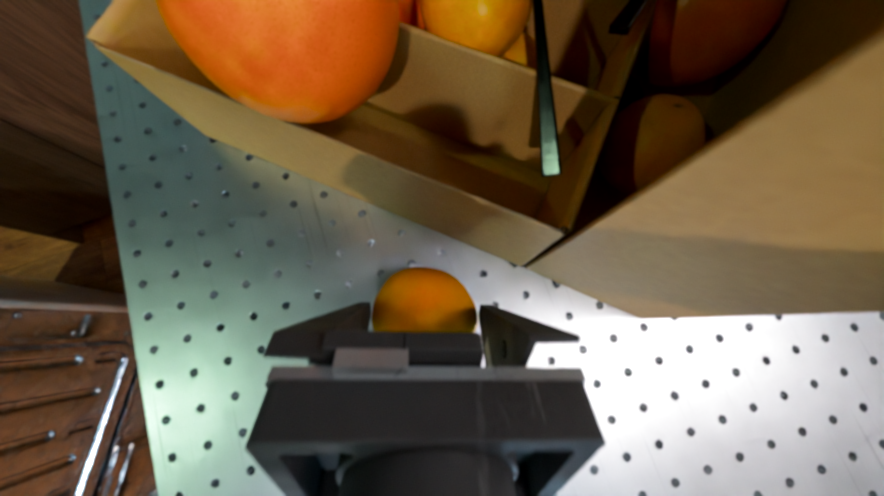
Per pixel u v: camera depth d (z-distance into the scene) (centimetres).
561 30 23.8
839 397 24.2
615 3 20.8
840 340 24.9
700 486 23.0
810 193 7.9
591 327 25.1
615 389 24.2
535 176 27.3
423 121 27.1
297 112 15.2
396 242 26.3
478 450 9.6
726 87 26.9
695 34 21.8
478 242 24.4
